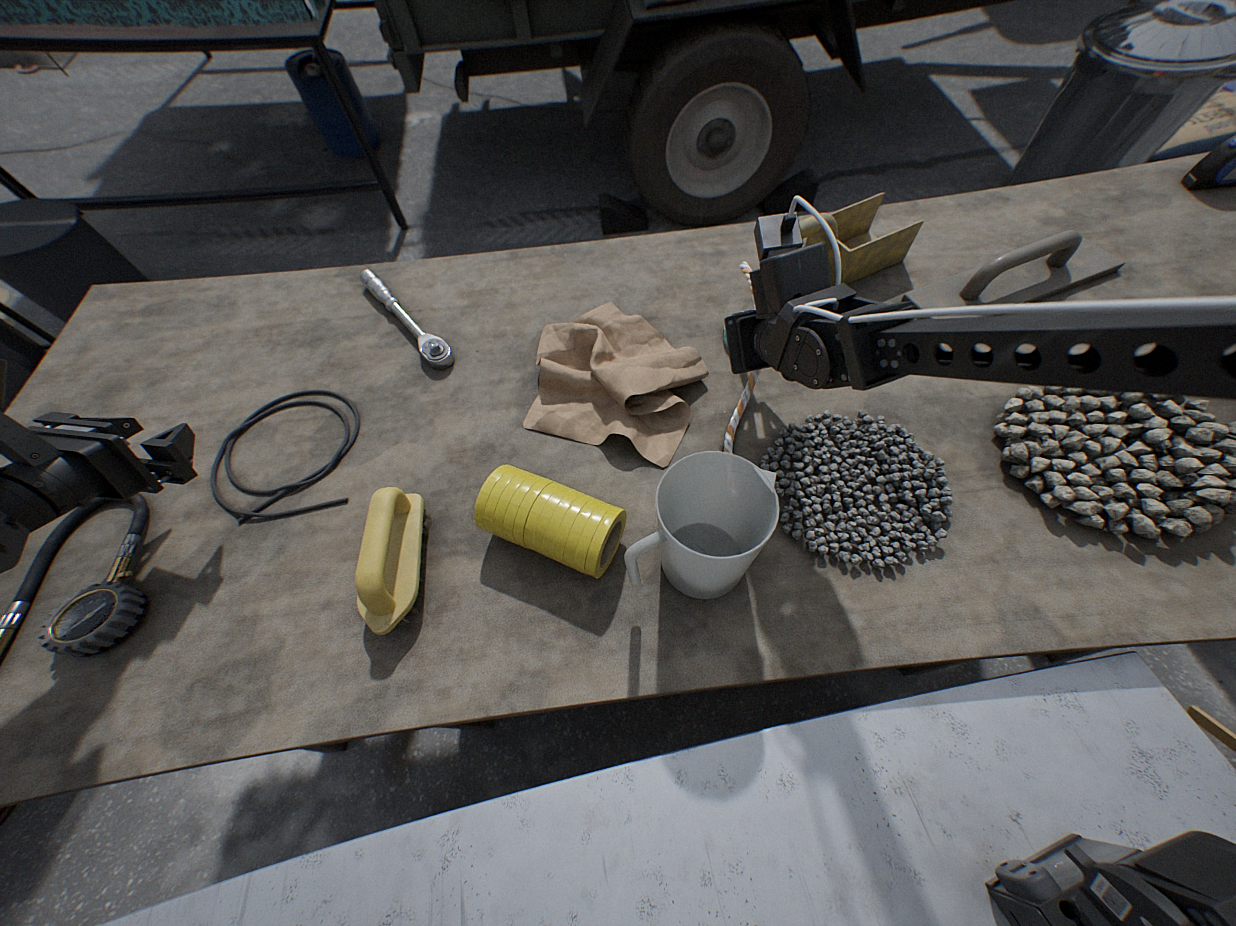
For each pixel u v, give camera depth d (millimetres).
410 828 501
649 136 1842
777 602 558
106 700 541
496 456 675
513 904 469
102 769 509
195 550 623
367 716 517
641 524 613
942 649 527
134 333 825
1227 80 1662
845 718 532
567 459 667
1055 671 549
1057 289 768
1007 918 452
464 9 1711
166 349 804
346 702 525
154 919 482
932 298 771
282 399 739
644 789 507
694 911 461
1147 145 1855
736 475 506
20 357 1153
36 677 557
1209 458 582
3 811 1191
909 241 801
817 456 638
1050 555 574
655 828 491
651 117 1794
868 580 566
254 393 751
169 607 588
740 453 660
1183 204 865
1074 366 300
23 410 749
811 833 485
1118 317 264
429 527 624
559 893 471
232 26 1672
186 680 546
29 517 482
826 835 484
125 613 564
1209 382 229
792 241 536
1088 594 551
